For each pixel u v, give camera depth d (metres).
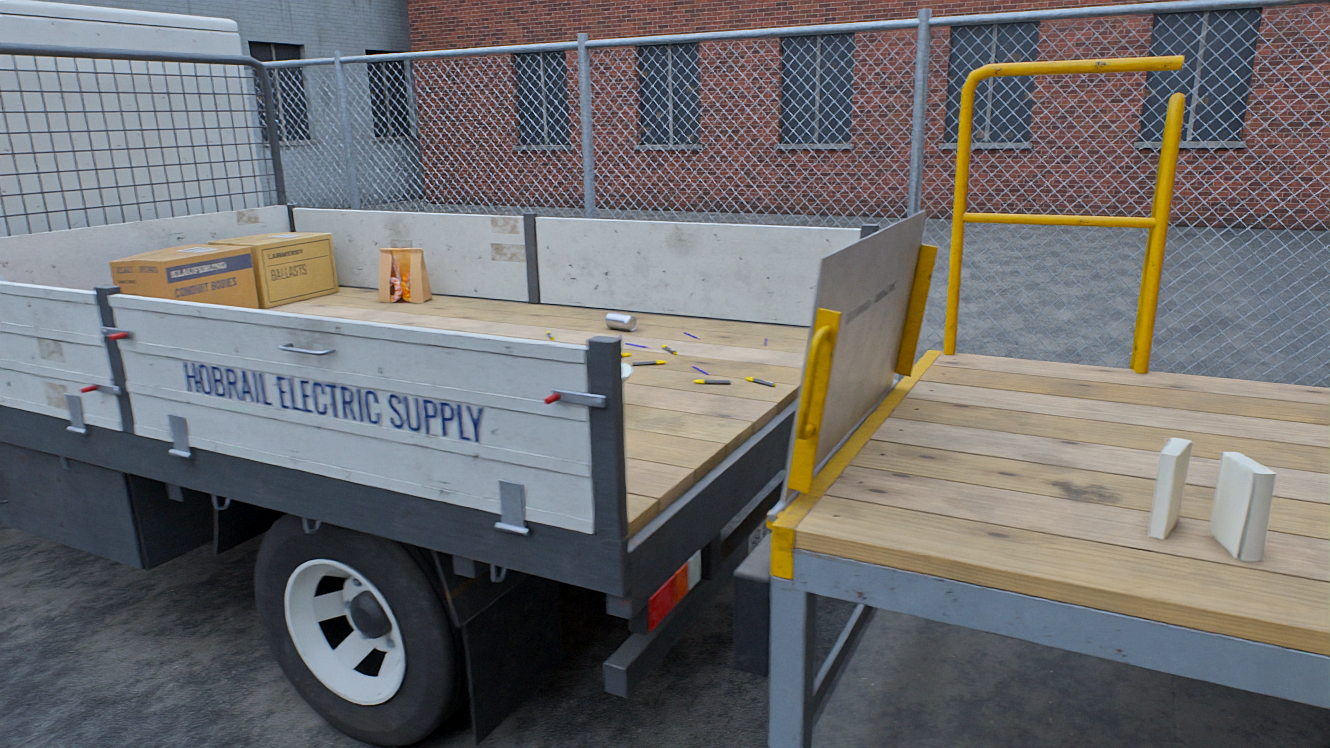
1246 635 1.527
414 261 4.269
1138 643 1.611
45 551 3.801
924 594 1.776
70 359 2.583
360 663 2.769
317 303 4.338
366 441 2.103
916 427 2.458
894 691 2.763
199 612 3.298
